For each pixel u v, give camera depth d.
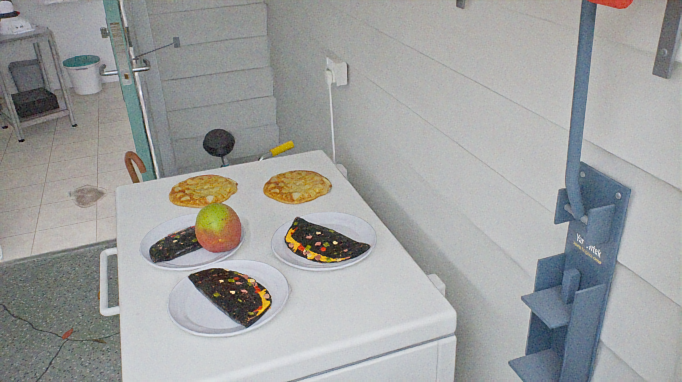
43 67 4.519
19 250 2.963
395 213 1.696
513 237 1.117
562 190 0.869
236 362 1.045
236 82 2.872
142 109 2.743
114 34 1.830
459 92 1.218
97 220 3.195
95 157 3.937
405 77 1.443
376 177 1.758
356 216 1.430
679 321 0.787
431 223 1.458
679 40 0.691
